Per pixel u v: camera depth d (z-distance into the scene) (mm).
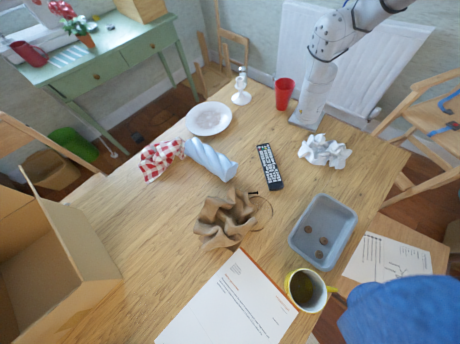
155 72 1912
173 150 663
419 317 190
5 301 500
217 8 1717
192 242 547
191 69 2195
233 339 435
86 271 429
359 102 1418
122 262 536
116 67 1249
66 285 513
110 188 660
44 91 1411
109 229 587
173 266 520
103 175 1051
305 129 722
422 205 1277
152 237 564
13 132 756
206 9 1876
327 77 536
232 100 826
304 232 534
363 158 640
